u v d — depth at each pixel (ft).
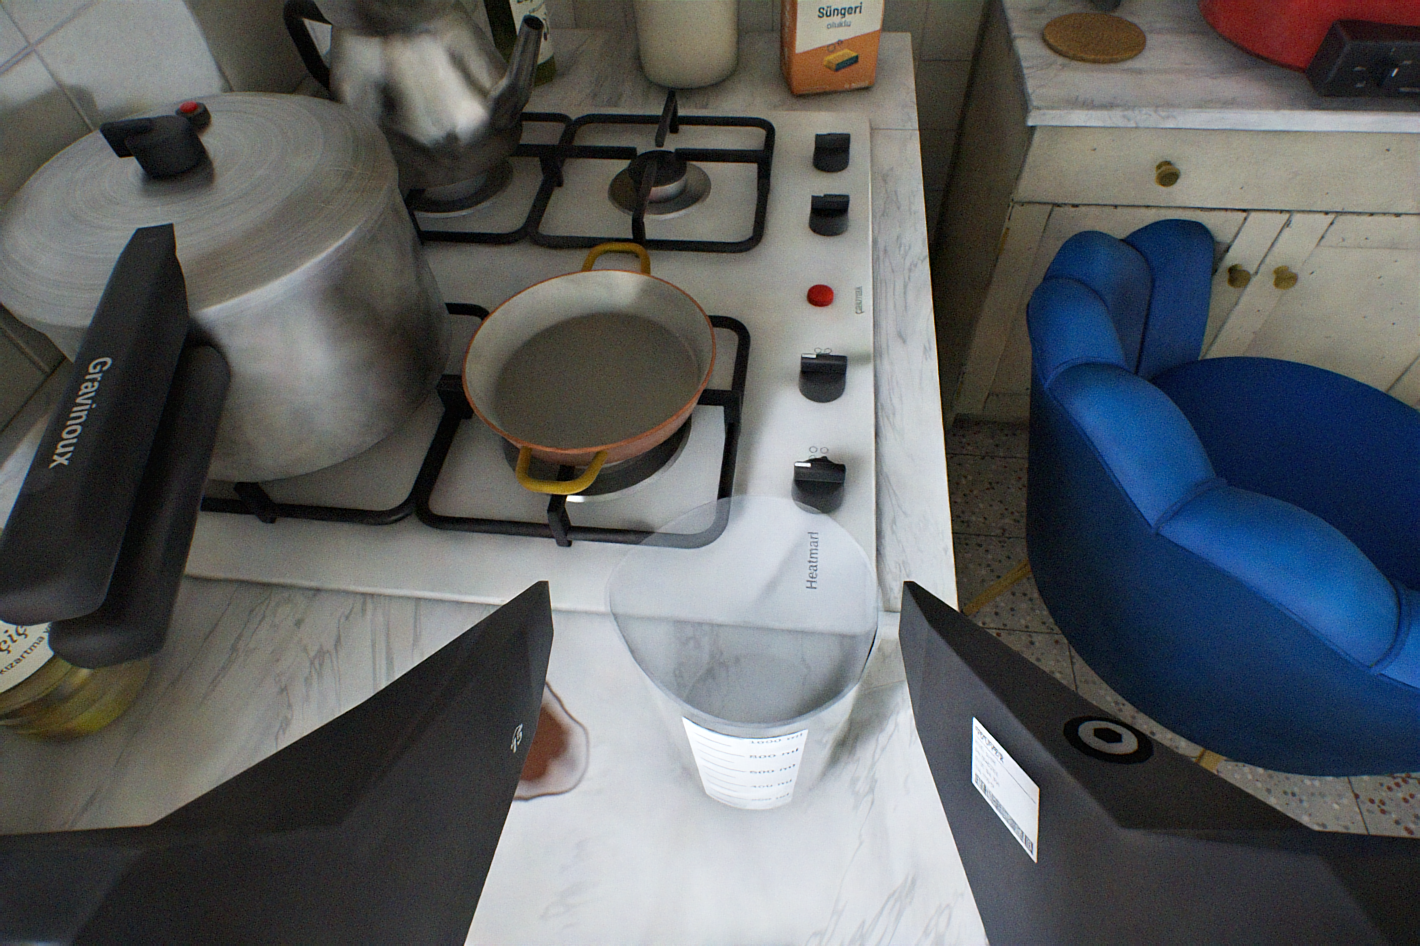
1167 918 0.204
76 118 1.799
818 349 2.067
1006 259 4.403
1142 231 3.624
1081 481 2.765
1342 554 2.094
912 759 1.445
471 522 1.709
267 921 0.198
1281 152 3.760
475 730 0.311
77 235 1.357
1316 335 4.604
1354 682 2.248
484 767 0.321
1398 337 4.551
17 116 1.666
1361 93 3.410
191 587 1.729
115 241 1.342
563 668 1.580
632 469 1.833
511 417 1.762
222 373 1.370
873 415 1.924
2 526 1.625
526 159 2.677
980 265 4.784
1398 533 3.233
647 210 2.453
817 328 2.115
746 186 2.530
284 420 1.551
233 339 1.386
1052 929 0.262
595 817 1.405
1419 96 3.394
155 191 1.414
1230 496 2.315
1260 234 4.109
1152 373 3.922
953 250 5.705
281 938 0.203
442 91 2.175
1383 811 4.035
